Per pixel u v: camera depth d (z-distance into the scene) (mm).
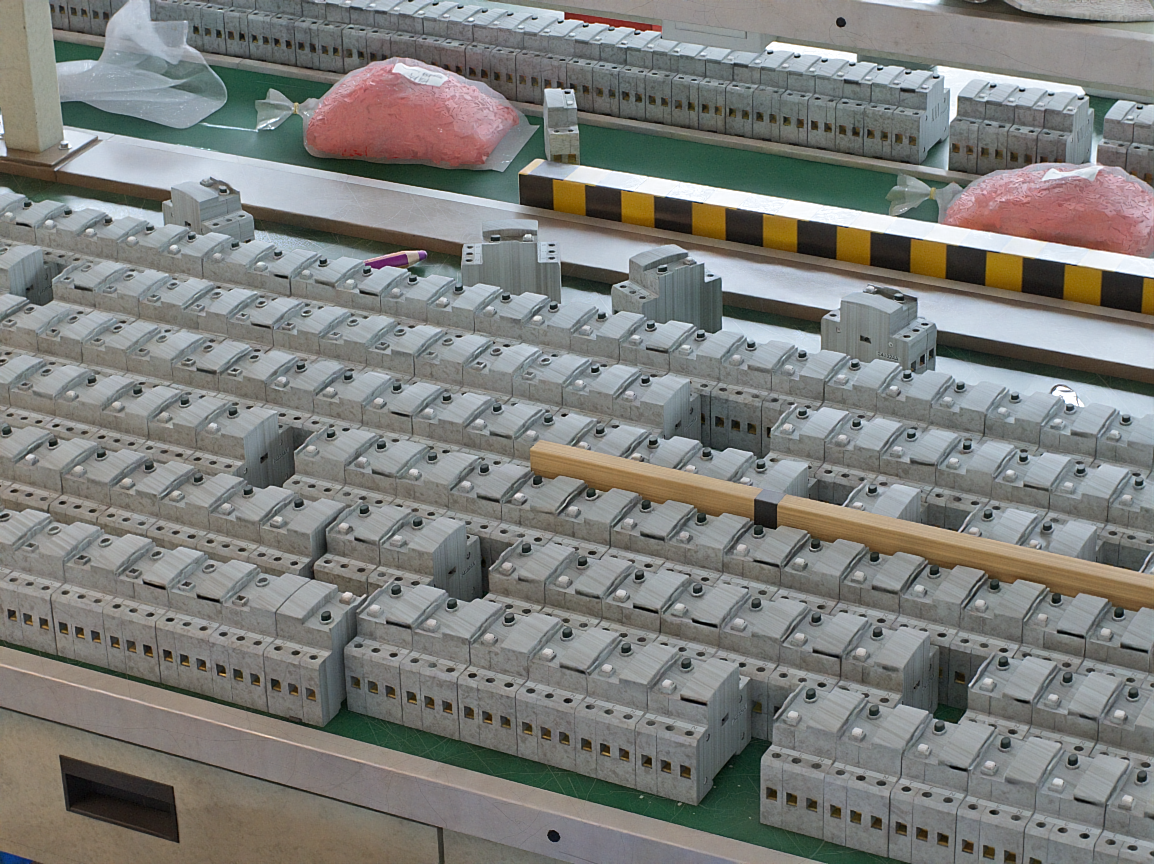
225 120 2822
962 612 1879
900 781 1738
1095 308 2382
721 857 1755
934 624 1892
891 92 2679
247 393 2197
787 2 2091
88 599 1948
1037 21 2020
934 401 2128
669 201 2540
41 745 2009
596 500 2019
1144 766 1750
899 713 1765
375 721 1896
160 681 1942
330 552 1993
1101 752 1760
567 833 1802
